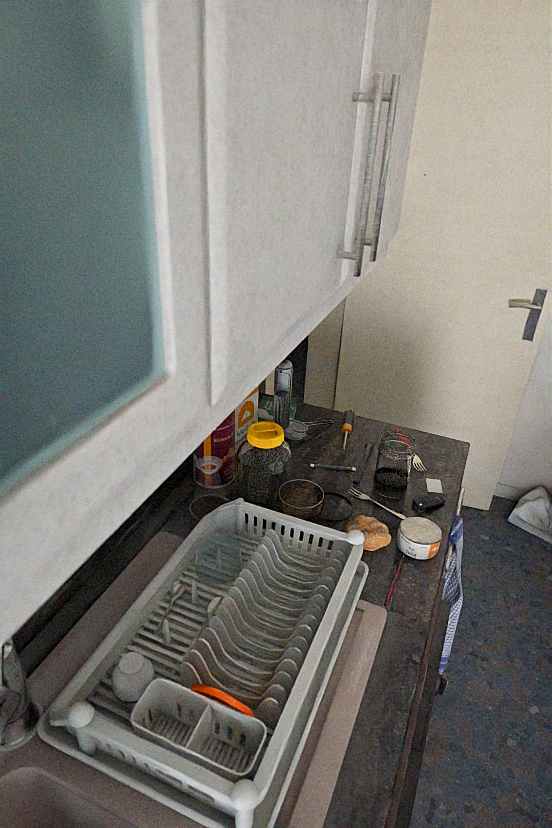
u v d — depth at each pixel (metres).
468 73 1.852
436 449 1.471
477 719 1.781
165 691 0.784
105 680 0.854
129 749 0.696
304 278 0.764
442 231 2.112
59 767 0.760
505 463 2.675
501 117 1.885
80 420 0.405
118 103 0.365
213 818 0.712
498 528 2.559
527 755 1.691
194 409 0.550
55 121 0.321
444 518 1.237
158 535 1.149
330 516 1.228
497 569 2.341
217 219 0.510
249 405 1.401
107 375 0.422
